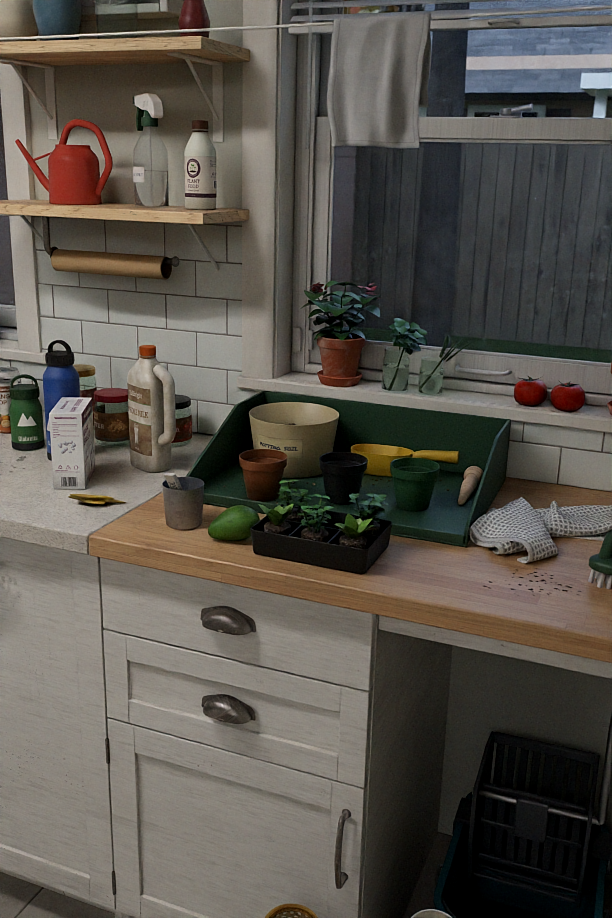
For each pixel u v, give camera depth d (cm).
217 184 197.8
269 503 165.8
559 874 180.5
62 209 188.4
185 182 186.8
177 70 194.3
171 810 170.3
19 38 152.2
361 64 132.1
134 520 162.3
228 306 203.7
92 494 174.4
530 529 152.9
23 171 213.3
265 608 149.1
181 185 201.1
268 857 164.4
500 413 185.7
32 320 223.9
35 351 226.0
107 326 217.2
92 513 165.1
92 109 204.3
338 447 198.9
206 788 165.6
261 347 202.4
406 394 193.4
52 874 186.7
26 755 181.2
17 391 195.5
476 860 186.8
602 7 118.9
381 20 129.5
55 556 163.3
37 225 217.0
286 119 191.5
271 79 185.7
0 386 207.5
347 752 150.7
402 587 139.0
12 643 174.3
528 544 147.9
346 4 179.0
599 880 171.6
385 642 150.6
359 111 133.6
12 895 199.0
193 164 184.2
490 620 131.4
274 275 198.0
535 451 186.2
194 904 174.7
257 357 203.5
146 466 186.9
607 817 203.2
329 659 147.1
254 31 184.1
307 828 159.2
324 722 151.8
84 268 201.9
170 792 169.2
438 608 134.0
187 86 194.4
